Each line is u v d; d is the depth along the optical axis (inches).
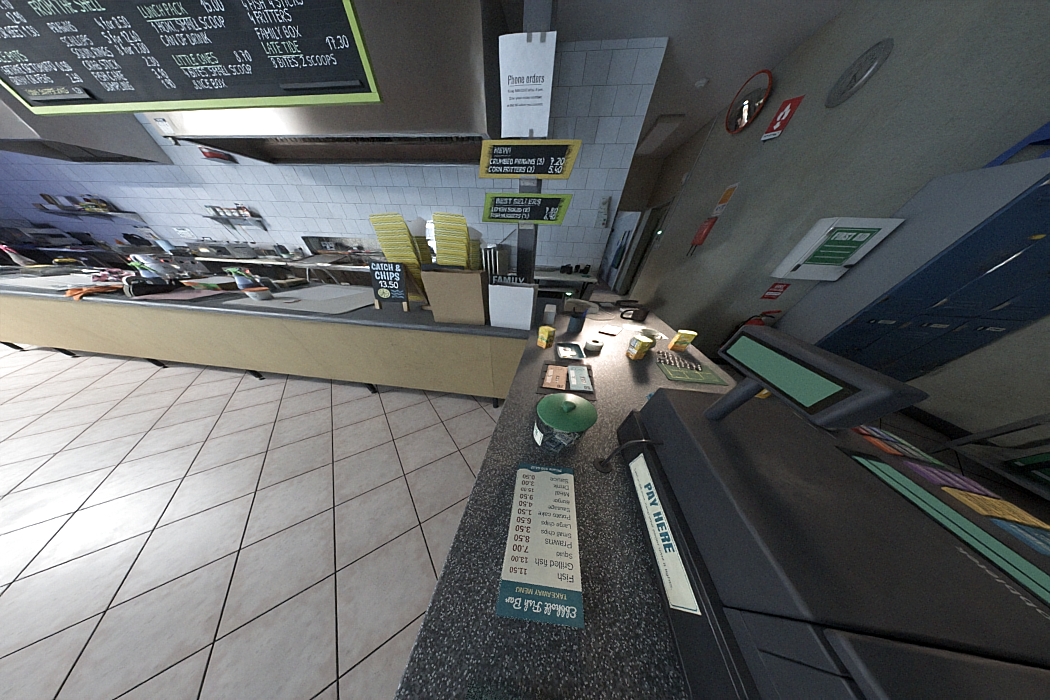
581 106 75.40
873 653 4.80
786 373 8.12
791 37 62.57
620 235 238.75
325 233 119.78
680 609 8.99
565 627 9.47
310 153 93.42
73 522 35.53
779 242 60.68
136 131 95.07
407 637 26.55
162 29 36.69
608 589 10.56
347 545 34.17
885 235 51.72
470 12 48.05
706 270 88.87
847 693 4.71
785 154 63.41
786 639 5.85
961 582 6.20
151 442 49.11
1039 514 42.09
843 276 59.15
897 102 42.25
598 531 12.67
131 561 31.66
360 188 102.12
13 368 71.67
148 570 30.90
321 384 69.98
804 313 66.80
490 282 44.41
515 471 15.77
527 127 36.50
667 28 61.41
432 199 101.32
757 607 6.67
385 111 60.86
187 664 24.38
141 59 39.67
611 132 78.76
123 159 104.00
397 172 95.81
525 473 15.16
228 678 23.71
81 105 45.69
